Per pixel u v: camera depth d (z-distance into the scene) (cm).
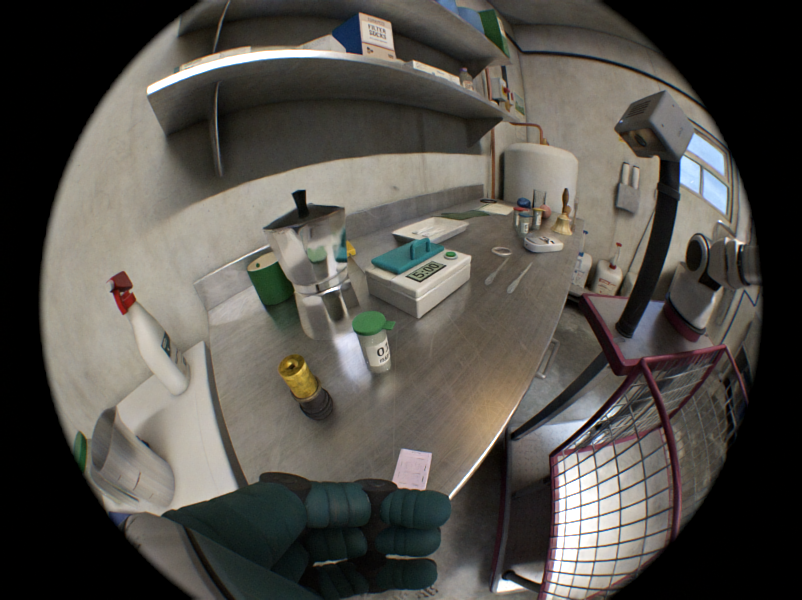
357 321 22.8
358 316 23.4
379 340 24.9
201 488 14.2
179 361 28.6
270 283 37.6
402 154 68.2
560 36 48.8
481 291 37.9
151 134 15.0
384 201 71.4
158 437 18.0
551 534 23.1
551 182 92.4
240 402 22.3
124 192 15.8
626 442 33.5
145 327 21.1
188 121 19.7
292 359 18.3
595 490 27.3
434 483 15.0
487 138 100.8
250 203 42.3
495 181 123.0
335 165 54.0
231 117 28.5
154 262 28.3
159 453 15.6
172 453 16.8
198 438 20.7
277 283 38.5
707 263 12.6
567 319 152.7
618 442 35.0
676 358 16.5
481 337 29.0
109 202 12.8
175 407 24.3
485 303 35.0
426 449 17.8
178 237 31.6
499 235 60.8
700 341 17.6
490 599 22.7
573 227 63.5
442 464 16.4
